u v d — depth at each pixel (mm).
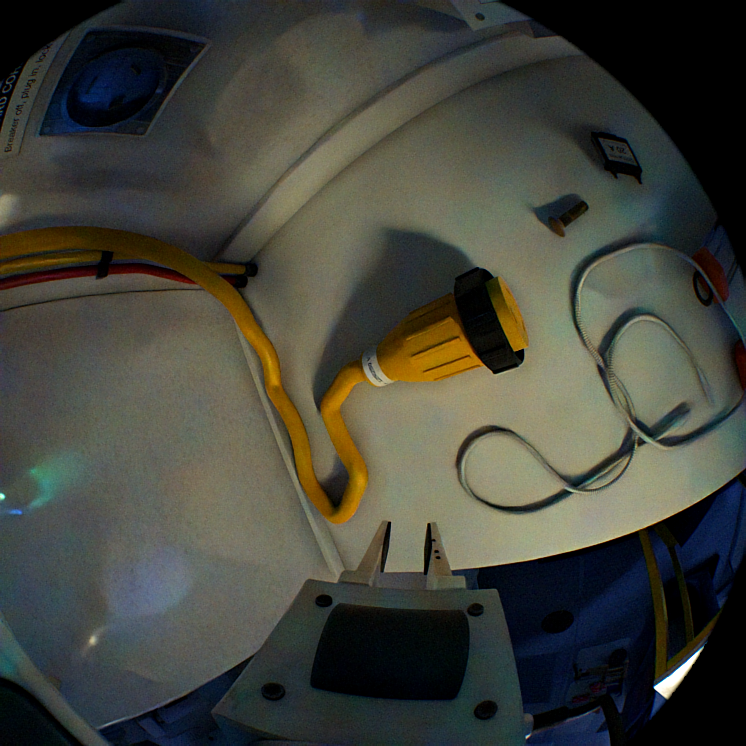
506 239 214
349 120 218
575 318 188
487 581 1101
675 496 115
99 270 300
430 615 66
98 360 344
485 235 227
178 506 368
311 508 457
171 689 249
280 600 414
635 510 158
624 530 167
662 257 89
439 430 315
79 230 185
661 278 99
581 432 204
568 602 795
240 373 503
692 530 246
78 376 318
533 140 141
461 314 198
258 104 178
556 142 122
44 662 153
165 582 317
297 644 74
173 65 77
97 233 201
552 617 846
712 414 70
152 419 380
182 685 262
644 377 143
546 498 238
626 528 165
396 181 268
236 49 96
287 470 506
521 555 262
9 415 236
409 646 57
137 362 385
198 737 582
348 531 439
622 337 155
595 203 128
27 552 207
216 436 440
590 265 157
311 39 98
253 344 418
